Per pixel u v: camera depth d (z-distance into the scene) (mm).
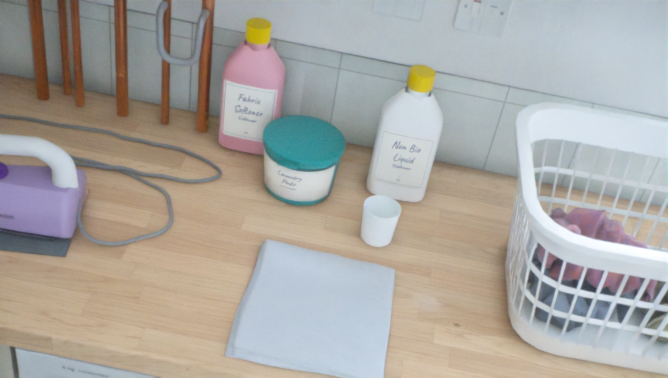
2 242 1299
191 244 1364
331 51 1523
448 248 1450
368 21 1485
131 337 1202
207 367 1183
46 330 1189
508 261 1390
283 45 1528
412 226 1480
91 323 1211
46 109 1580
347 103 1586
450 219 1511
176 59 1454
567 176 1622
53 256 1299
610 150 1574
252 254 1367
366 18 1482
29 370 1298
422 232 1472
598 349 1270
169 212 1407
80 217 1326
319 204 1488
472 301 1360
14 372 1315
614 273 1262
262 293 1293
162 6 1416
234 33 1526
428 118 1419
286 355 1209
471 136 1595
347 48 1523
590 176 1403
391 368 1230
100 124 1570
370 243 1421
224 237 1388
